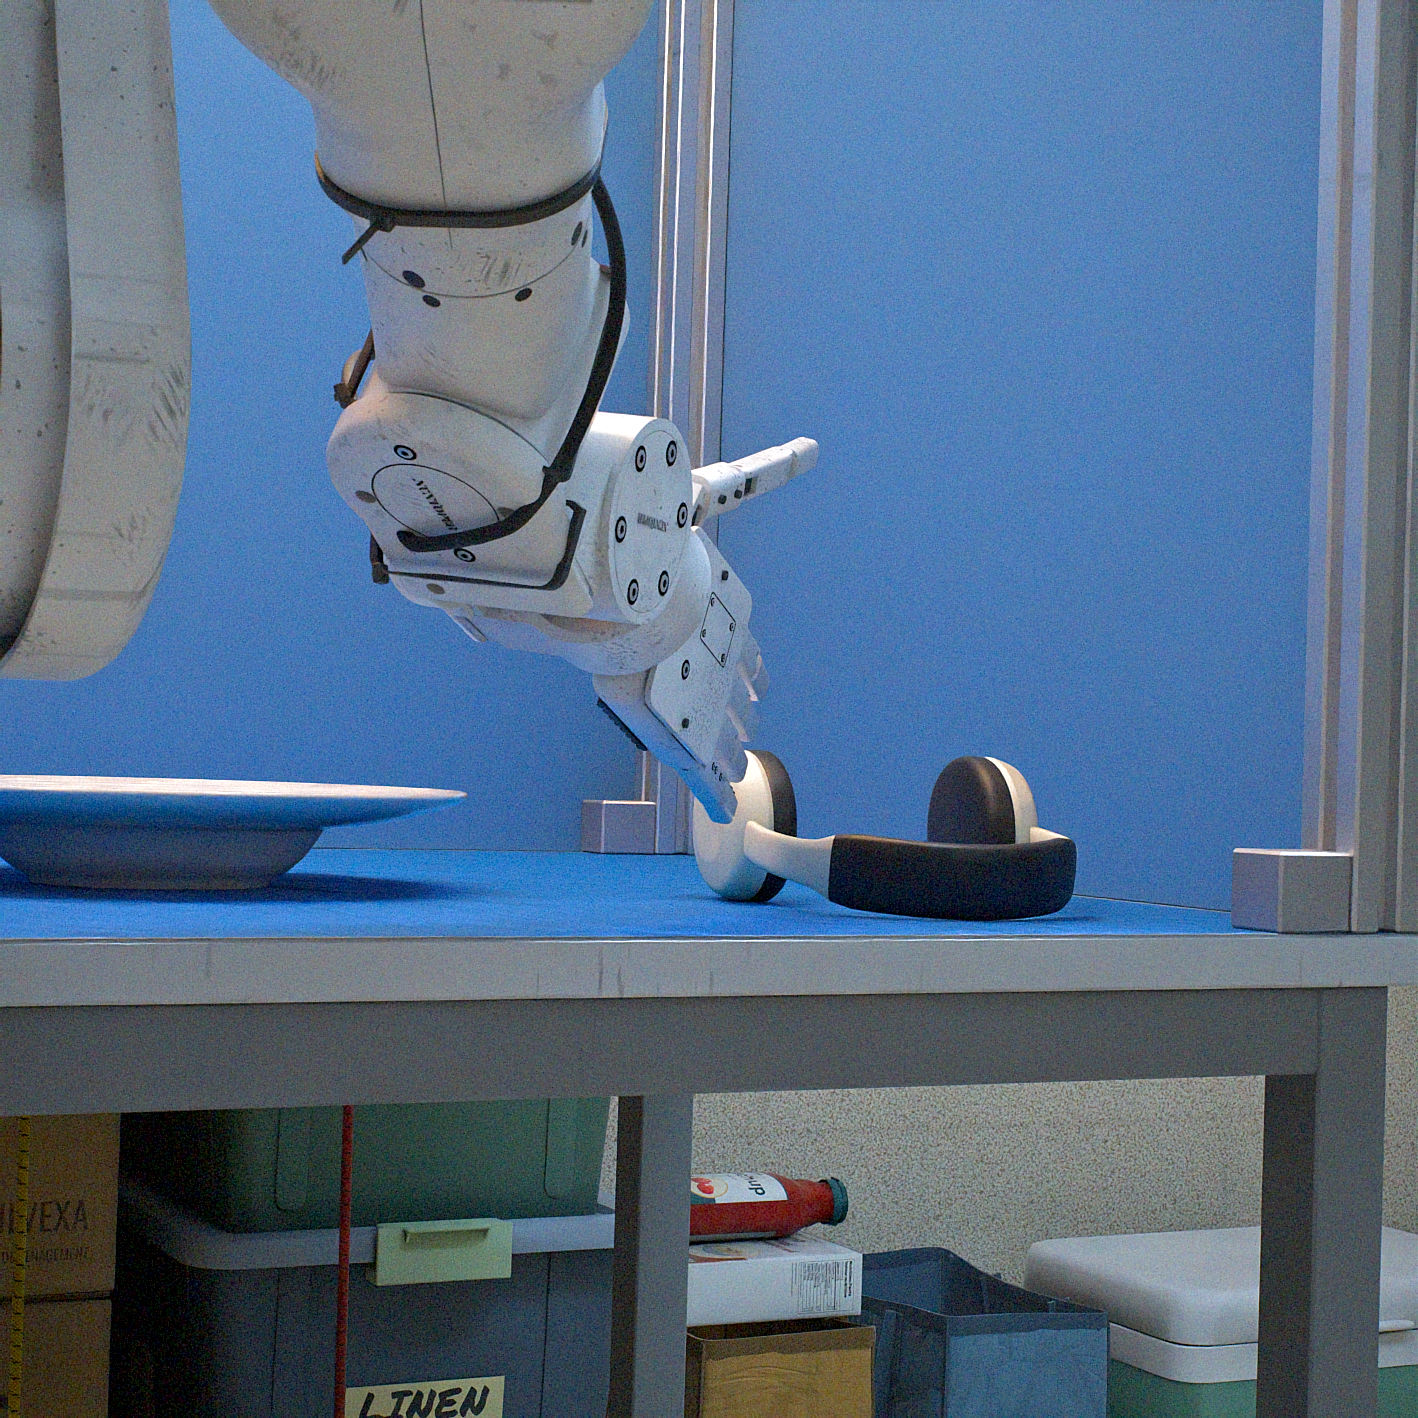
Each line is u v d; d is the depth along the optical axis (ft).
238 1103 3.312
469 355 2.901
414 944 3.379
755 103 6.150
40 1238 6.688
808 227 5.905
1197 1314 8.747
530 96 2.525
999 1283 9.400
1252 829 4.468
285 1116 6.881
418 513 3.088
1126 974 3.855
